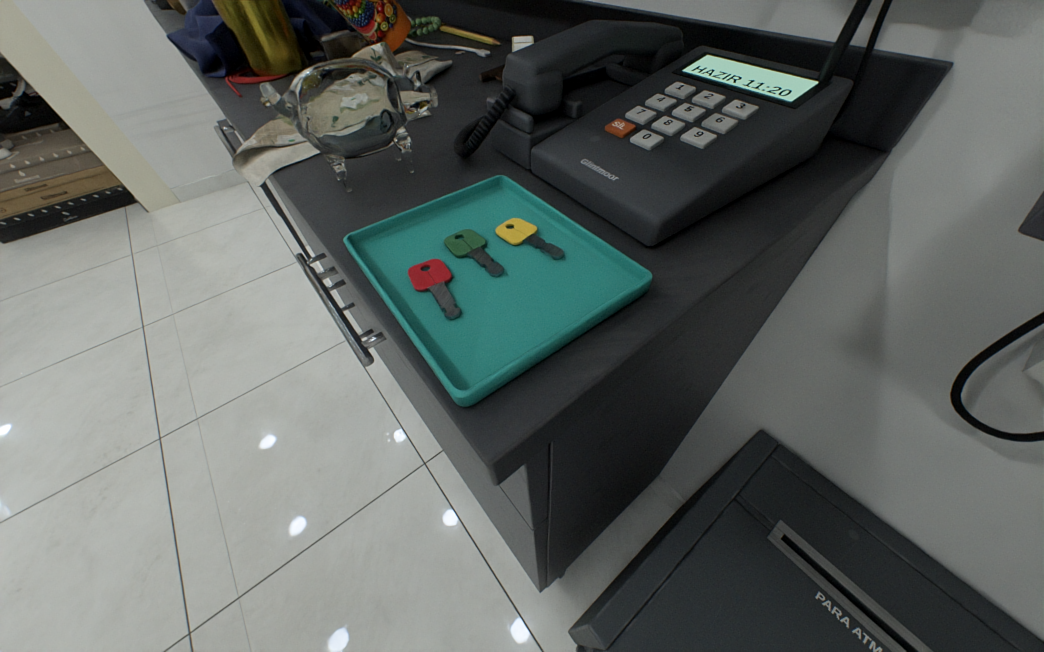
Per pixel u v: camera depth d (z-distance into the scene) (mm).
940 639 407
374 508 986
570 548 602
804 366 474
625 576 543
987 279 305
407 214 250
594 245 227
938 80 263
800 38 313
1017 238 282
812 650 405
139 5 1595
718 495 511
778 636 414
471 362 178
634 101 291
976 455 375
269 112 411
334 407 1188
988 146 271
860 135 308
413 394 731
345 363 1299
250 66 484
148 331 1432
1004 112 258
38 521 995
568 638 801
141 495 1030
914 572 447
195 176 2034
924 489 433
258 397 1222
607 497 512
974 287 314
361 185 298
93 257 1753
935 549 460
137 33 1634
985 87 259
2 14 1411
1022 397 325
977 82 260
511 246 235
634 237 236
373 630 822
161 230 1882
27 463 1102
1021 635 407
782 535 476
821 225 330
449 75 473
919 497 442
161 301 1539
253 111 414
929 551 467
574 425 208
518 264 223
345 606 851
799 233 266
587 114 294
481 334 189
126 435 1150
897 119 287
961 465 390
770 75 273
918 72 267
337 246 246
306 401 1205
